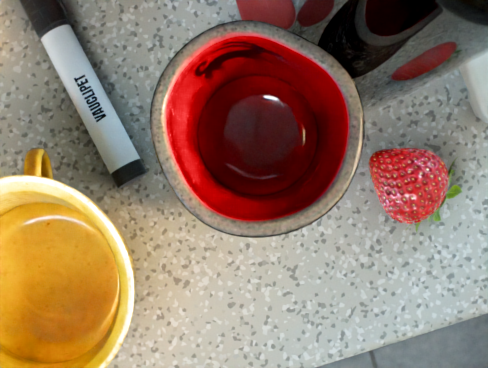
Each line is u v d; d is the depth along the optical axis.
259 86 0.420
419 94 0.458
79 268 0.445
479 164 0.457
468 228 0.456
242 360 0.453
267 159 0.424
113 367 0.453
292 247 0.455
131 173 0.440
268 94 0.422
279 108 0.423
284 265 0.455
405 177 0.421
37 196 0.397
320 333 0.454
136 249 0.456
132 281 0.378
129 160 0.441
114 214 0.456
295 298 0.455
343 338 0.454
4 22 0.460
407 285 0.455
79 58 0.444
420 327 0.454
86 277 0.445
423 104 0.458
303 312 0.454
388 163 0.425
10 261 0.445
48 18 0.442
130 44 0.459
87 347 0.439
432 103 0.458
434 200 0.424
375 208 0.456
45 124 0.458
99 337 0.440
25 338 0.443
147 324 0.454
